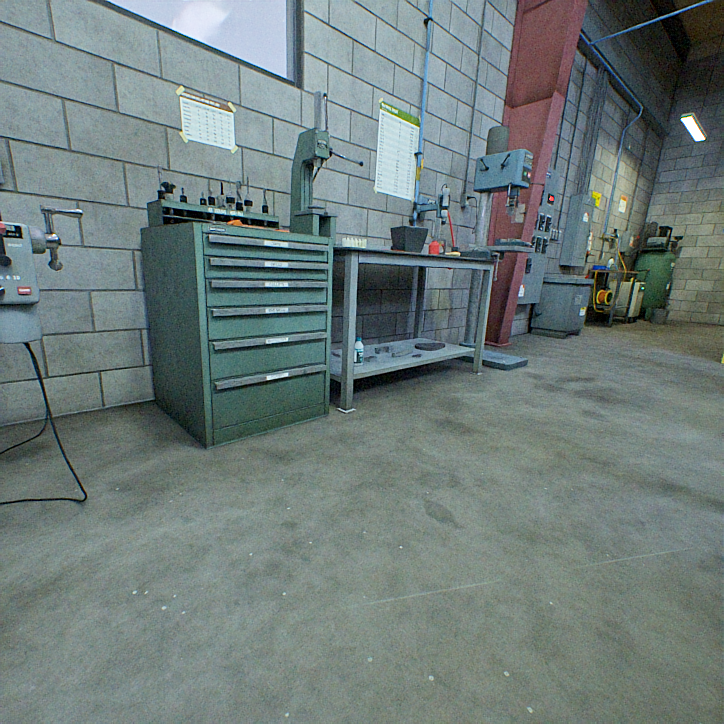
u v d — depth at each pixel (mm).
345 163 2743
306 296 1834
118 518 1198
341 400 2155
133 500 1288
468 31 3316
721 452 1870
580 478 1561
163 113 1950
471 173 3753
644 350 4435
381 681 765
